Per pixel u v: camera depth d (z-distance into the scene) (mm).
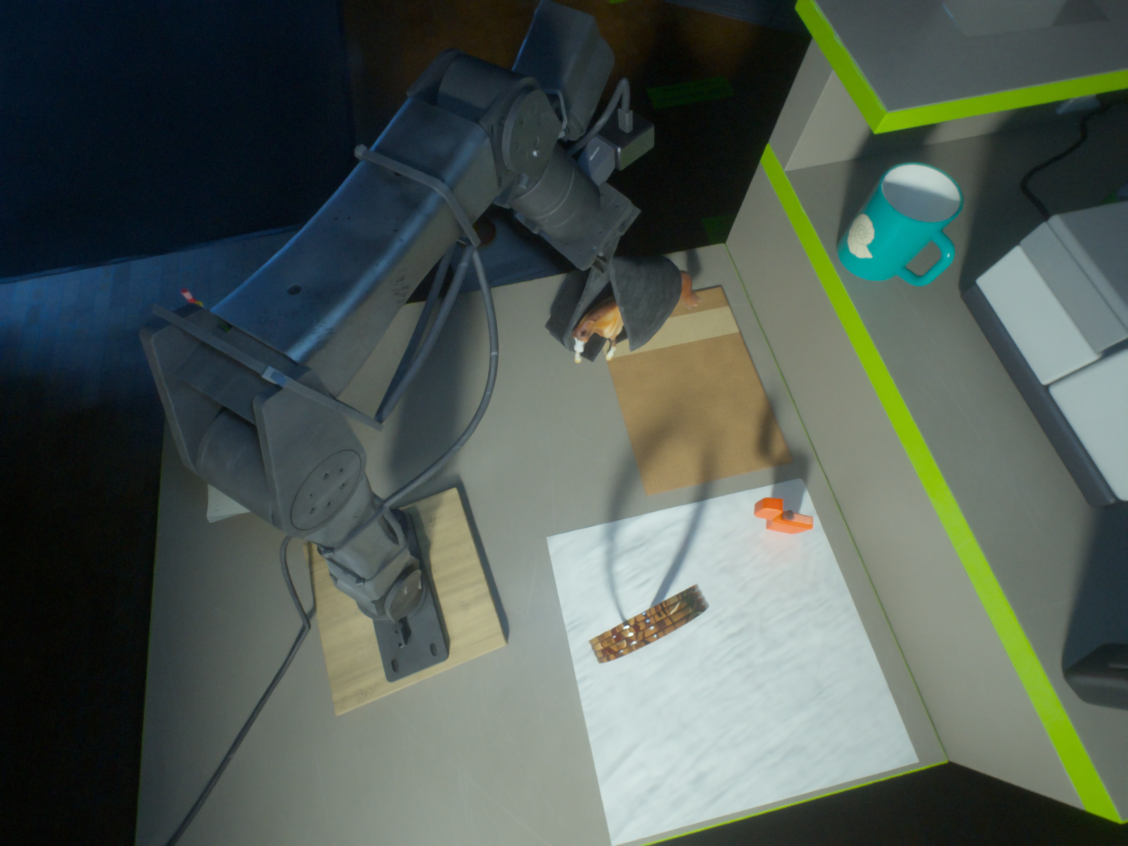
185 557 668
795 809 1182
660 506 685
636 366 759
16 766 1234
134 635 1340
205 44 2214
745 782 568
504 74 301
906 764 572
